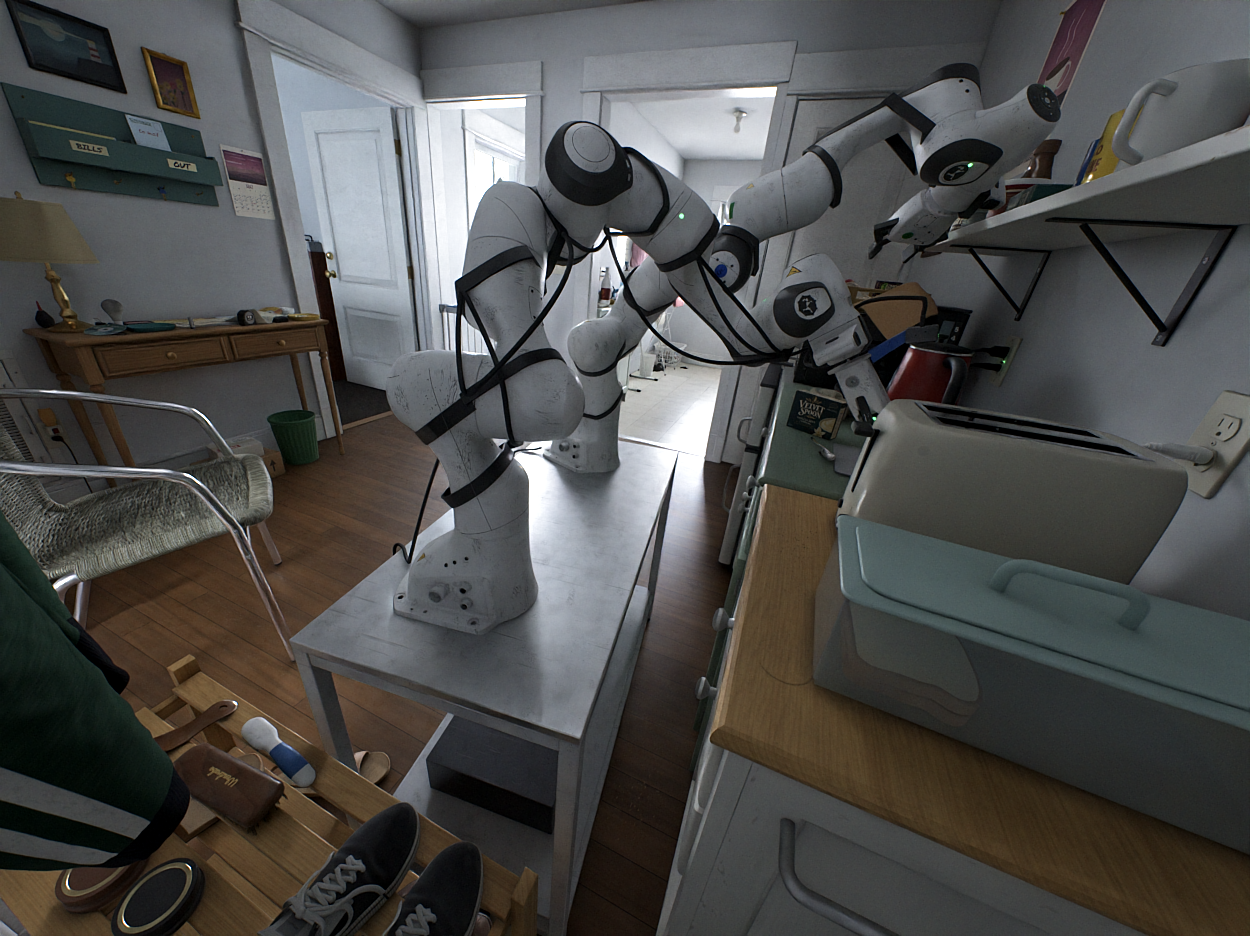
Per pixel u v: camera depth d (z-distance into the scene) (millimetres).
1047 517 431
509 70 2636
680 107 3708
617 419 1137
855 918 300
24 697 230
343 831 727
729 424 2928
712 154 5062
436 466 786
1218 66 409
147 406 1299
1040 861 268
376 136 2998
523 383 518
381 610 655
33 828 251
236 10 1955
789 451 887
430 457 2729
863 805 299
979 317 1234
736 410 2875
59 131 1543
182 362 1828
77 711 263
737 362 720
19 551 297
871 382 713
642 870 942
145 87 1764
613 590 739
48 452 1760
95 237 1739
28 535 1068
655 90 2405
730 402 2852
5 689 220
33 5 1472
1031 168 892
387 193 3122
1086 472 409
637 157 628
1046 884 265
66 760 257
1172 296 604
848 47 2042
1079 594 346
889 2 1937
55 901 476
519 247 548
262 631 1426
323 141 3187
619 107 3551
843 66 2053
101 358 1604
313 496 2201
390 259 3330
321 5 2259
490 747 911
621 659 1267
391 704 1237
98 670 291
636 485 1104
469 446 560
